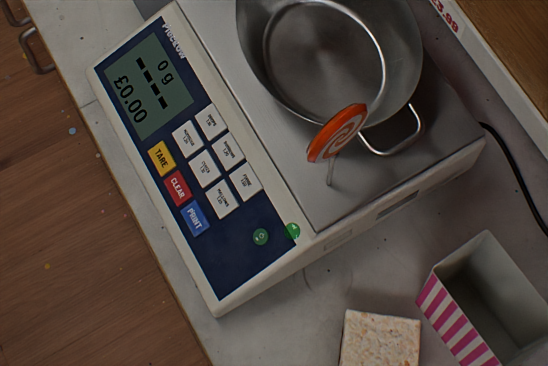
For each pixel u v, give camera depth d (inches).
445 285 37.30
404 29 36.10
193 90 37.89
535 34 26.00
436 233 38.28
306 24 38.06
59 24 42.45
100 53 41.82
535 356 36.15
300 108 36.40
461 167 37.84
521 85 25.32
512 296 34.09
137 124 38.40
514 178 39.36
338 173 35.35
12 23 51.11
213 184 36.64
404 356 34.67
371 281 37.38
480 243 34.19
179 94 38.05
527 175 39.42
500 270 33.84
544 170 39.53
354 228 36.29
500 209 38.75
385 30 37.22
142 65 38.96
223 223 36.12
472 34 26.13
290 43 37.67
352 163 35.54
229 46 37.72
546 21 26.18
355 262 37.72
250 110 36.48
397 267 37.64
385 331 35.12
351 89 36.78
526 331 34.62
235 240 35.79
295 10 38.35
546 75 25.44
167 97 38.21
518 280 32.88
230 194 36.17
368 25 37.94
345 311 36.85
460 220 38.53
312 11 38.33
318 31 37.92
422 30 42.47
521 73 25.46
